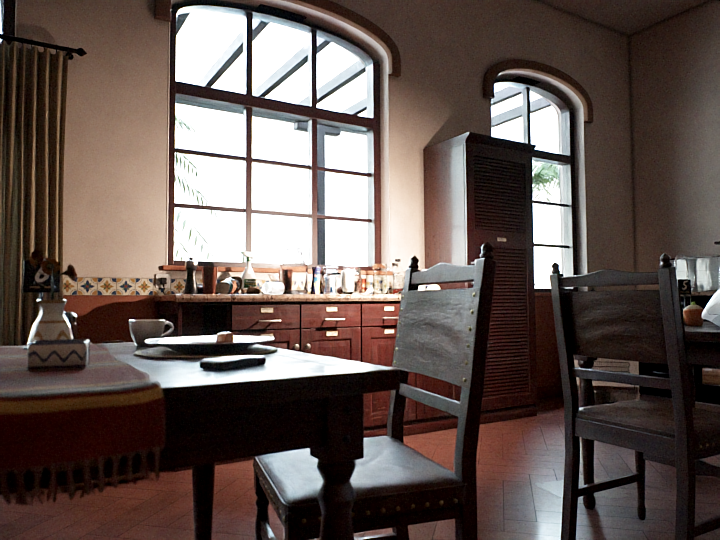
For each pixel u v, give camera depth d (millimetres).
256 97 3856
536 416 4220
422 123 4442
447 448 3318
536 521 2213
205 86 3678
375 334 3537
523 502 2422
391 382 888
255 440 830
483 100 4788
